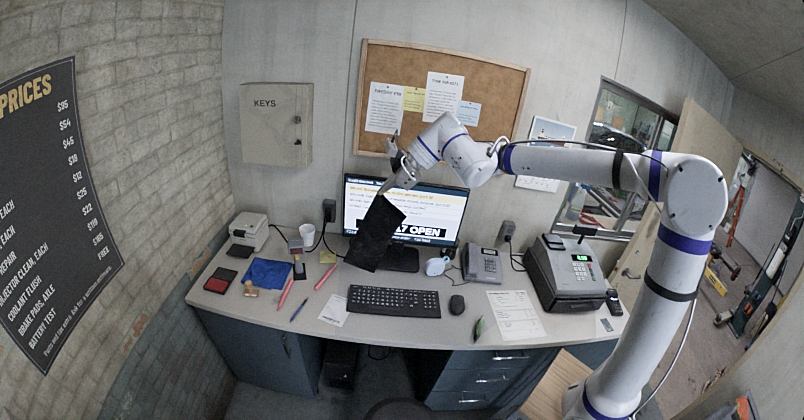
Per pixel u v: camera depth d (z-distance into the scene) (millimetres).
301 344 1060
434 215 1186
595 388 440
